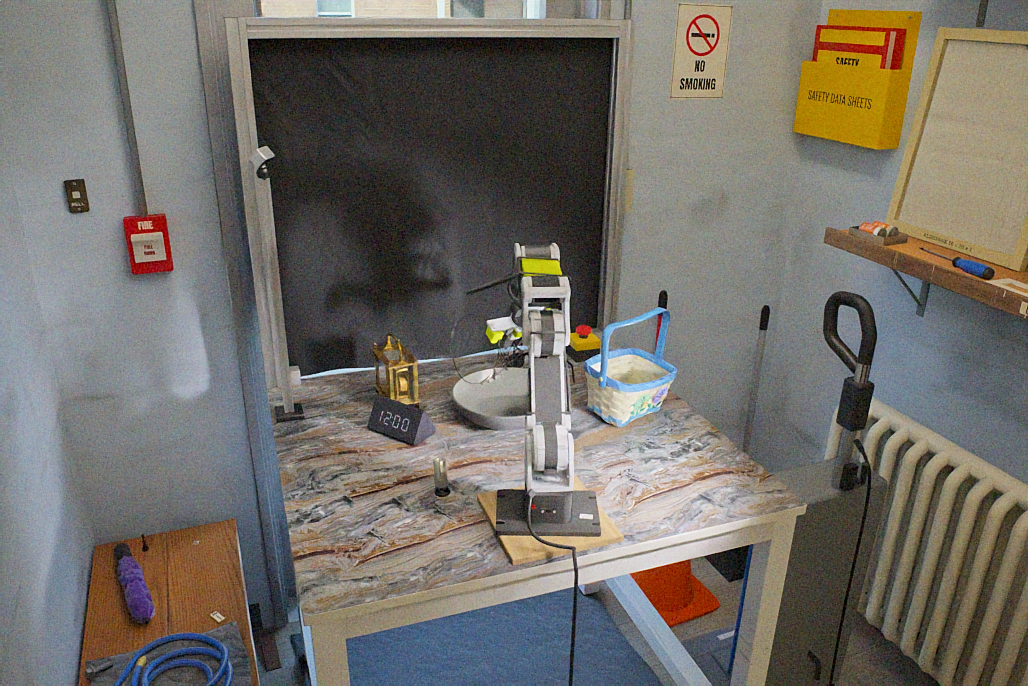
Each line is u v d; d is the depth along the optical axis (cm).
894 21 203.3
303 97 171.9
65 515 172.1
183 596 178.7
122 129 171.1
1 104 160.8
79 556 180.0
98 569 186.6
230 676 155.7
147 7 164.5
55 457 170.9
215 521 213.6
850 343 234.4
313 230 183.4
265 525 218.3
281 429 170.3
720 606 243.5
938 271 171.6
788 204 247.7
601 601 243.7
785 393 264.9
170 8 166.2
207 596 178.9
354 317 194.3
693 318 249.9
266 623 231.6
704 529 139.8
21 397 149.3
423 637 229.2
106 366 188.1
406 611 125.5
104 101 167.9
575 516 138.9
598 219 206.5
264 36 159.6
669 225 233.8
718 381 263.7
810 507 168.3
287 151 174.4
